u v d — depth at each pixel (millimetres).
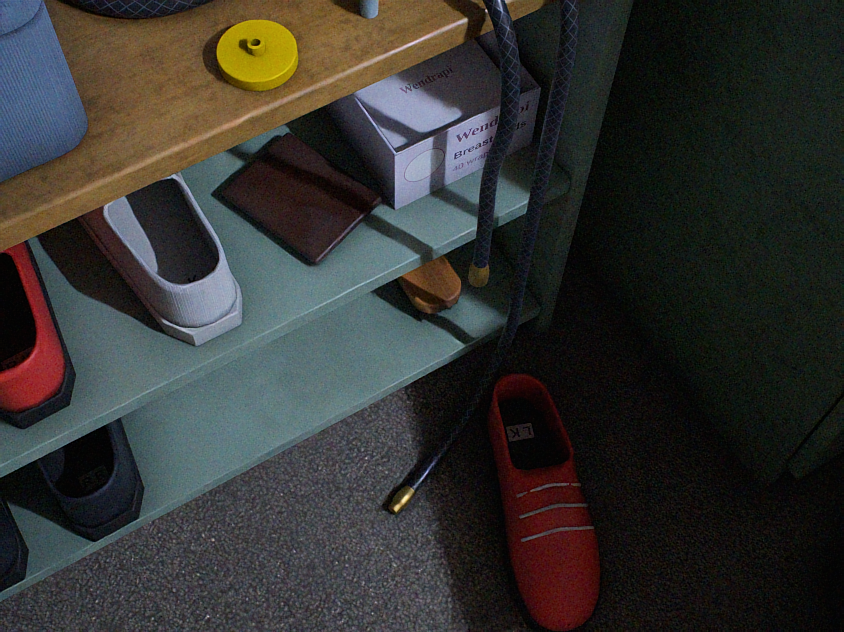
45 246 926
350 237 936
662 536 1122
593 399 1189
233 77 658
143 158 640
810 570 1109
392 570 1100
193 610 1078
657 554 1113
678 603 1091
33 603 1078
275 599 1085
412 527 1121
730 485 1148
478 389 1132
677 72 940
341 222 926
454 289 1126
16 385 801
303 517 1123
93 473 1042
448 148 917
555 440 1130
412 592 1091
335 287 913
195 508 1125
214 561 1101
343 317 1152
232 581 1092
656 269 1131
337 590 1090
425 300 1120
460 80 944
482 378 1129
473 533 1119
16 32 552
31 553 1032
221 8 693
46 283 910
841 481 1152
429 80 943
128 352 882
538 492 1057
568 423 1176
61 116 612
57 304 901
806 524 1130
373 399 1120
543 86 933
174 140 646
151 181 654
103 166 637
